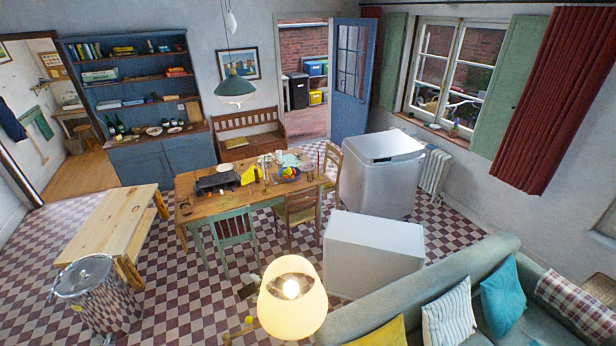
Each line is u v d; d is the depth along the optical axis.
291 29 6.257
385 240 2.010
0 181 3.260
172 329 2.210
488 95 2.607
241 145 4.069
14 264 2.814
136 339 2.144
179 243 3.034
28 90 4.288
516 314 1.771
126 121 3.588
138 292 2.511
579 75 1.857
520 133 2.291
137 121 3.645
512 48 2.310
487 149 2.745
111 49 3.146
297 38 6.417
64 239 3.123
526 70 2.241
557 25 1.888
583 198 2.146
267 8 3.638
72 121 5.356
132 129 3.573
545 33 1.965
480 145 2.812
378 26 3.647
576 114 1.934
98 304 1.907
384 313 1.490
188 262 2.802
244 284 2.564
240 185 2.657
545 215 2.443
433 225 3.174
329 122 5.153
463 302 1.667
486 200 2.973
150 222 3.114
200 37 3.481
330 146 3.170
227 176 2.666
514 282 1.825
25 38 2.787
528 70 2.227
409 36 3.469
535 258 2.601
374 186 2.841
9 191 3.368
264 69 4.029
